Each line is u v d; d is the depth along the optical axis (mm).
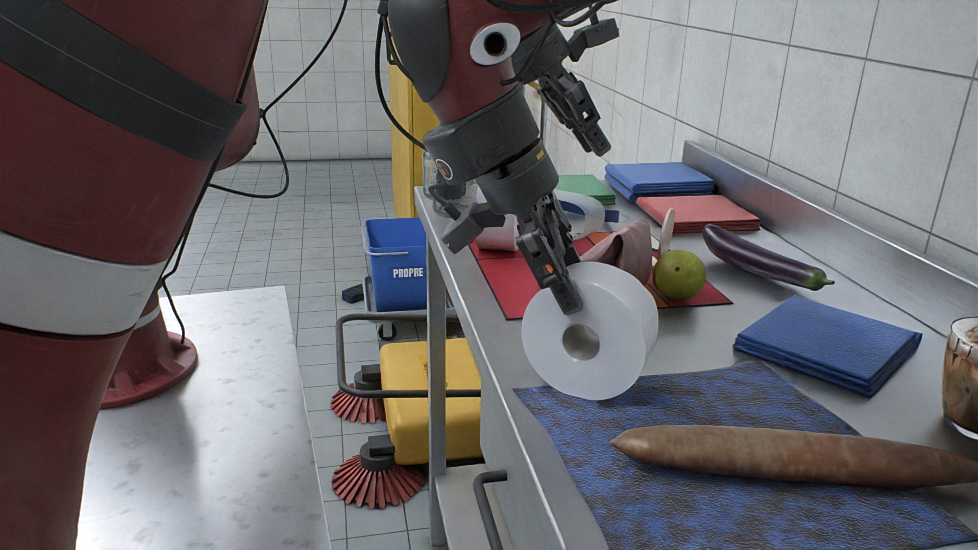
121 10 247
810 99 1255
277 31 4996
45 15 241
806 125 1269
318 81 5168
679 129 1726
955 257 985
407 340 2866
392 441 2039
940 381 861
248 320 1191
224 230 3959
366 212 4294
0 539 237
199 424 927
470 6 652
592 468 695
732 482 683
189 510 785
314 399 2472
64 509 288
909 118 1047
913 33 1033
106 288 281
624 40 2011
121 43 248
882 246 1063
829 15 1198
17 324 264
